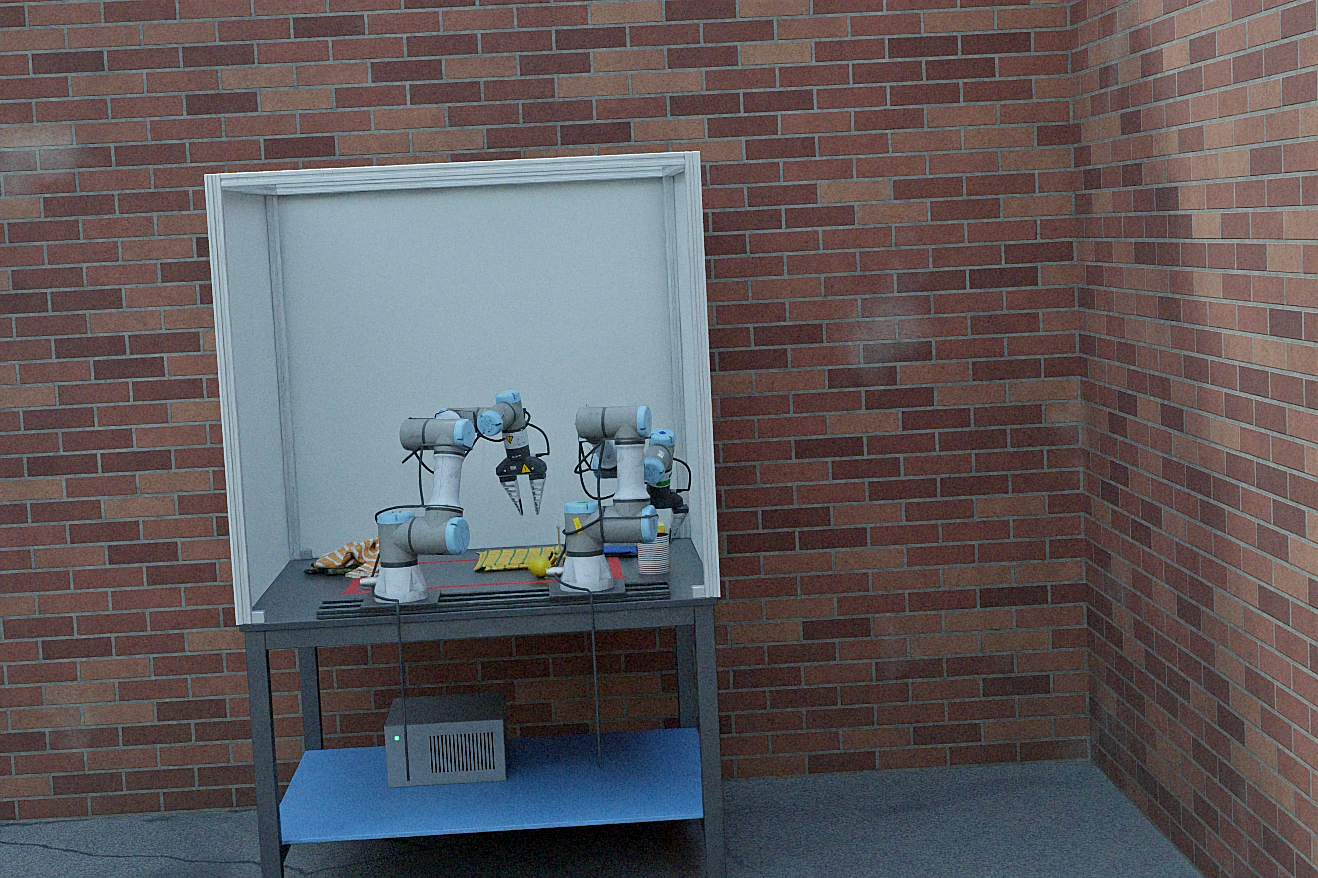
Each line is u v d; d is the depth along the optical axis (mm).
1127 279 5516
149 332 5991
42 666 6078
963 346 6086
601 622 4903
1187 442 5039
